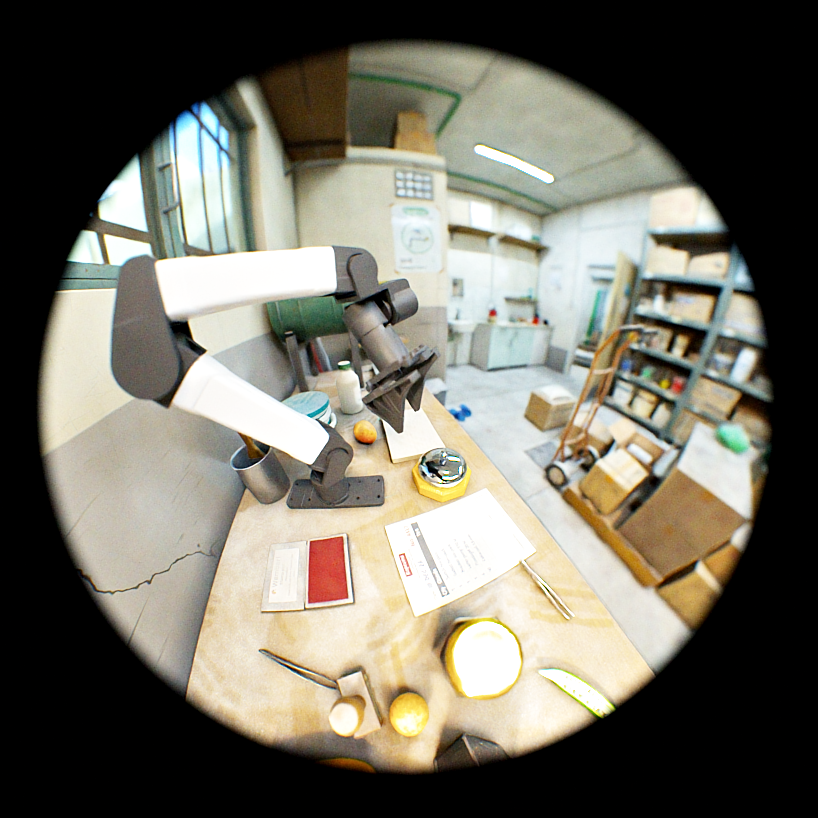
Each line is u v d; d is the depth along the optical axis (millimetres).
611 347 1911
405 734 63
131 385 90
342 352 1597
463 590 206
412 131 872
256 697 79
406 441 482
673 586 366
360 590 214
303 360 1136
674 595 348
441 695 101
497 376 3122
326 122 499
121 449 123
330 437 278
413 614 186
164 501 170
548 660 111
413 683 114
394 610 191
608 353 1941
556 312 3025
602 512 838
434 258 1401
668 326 1366
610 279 3750
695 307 844
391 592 212
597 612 137
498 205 2347
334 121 503
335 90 329
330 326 689
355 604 196
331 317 654
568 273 2527
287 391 808
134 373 90
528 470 1388
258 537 269
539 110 608
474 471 403
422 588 214
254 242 574
